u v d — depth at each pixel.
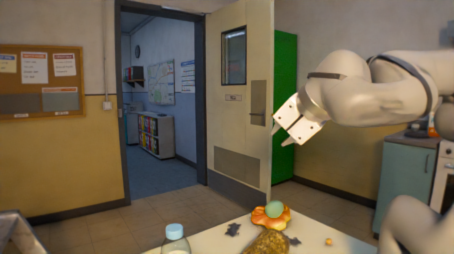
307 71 2.930
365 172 2.439
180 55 3.906
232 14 2.388
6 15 1.703
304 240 0.753
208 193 2.881
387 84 0.311
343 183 2.654
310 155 2.996
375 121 0.329
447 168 1.390
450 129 0.356
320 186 2.906
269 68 2.078
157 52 4.719
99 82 2.236
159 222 2.207
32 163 1.950
